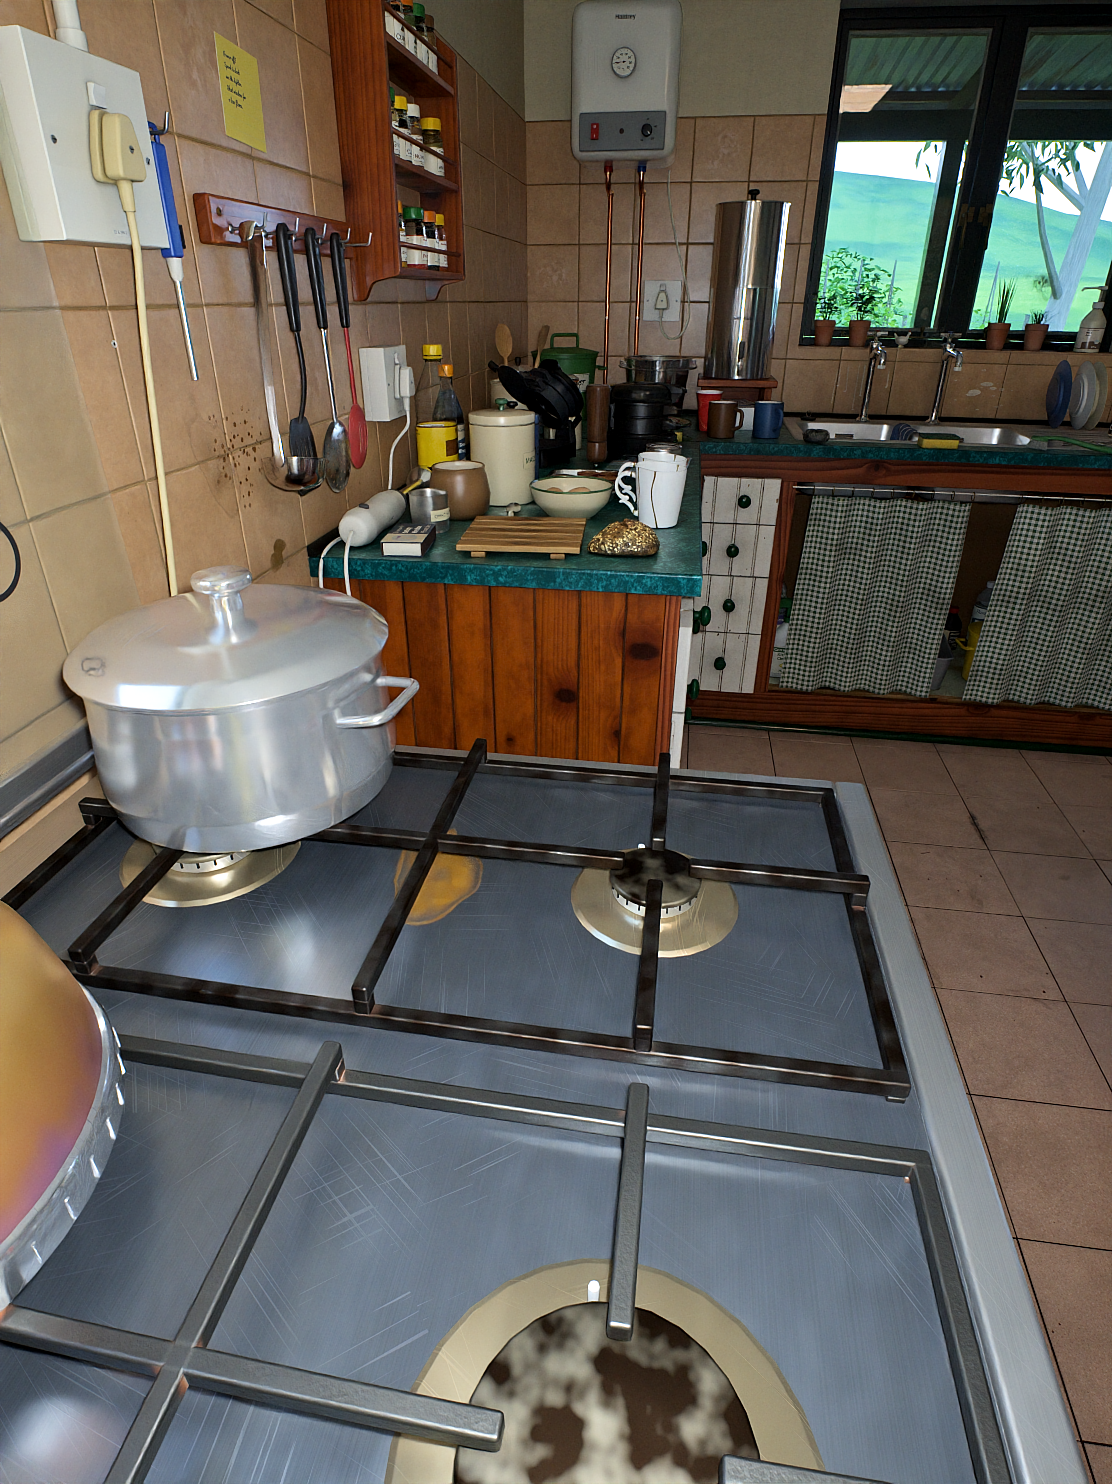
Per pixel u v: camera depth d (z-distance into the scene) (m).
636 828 0.644
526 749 1.355
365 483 1.433
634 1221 0.333
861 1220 0.367
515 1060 0.447
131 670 0.510
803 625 2.448
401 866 0.600
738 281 2.310
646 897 0.519
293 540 1.182
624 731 1.308
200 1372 0.284
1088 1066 1.470
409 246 1.329
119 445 0.798
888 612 2.392
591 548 1.234
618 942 0.526
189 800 0.528
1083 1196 1.252
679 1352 0.302
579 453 2.049
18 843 0.615
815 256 2.564
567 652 1.258
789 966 0.510
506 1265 0.351
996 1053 1.499
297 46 1.067
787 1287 0.342
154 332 0.835
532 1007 0.481
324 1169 0.390
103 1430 0.295
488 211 2.094
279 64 1.025
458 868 0.598
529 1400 0.288
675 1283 0.341
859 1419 0.299
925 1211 0.357
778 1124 0.411
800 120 2.316
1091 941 1.760
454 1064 0.445
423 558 1.221
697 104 2.341
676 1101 0.424
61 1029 0.343
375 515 1.273
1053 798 2.271
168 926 0.542
